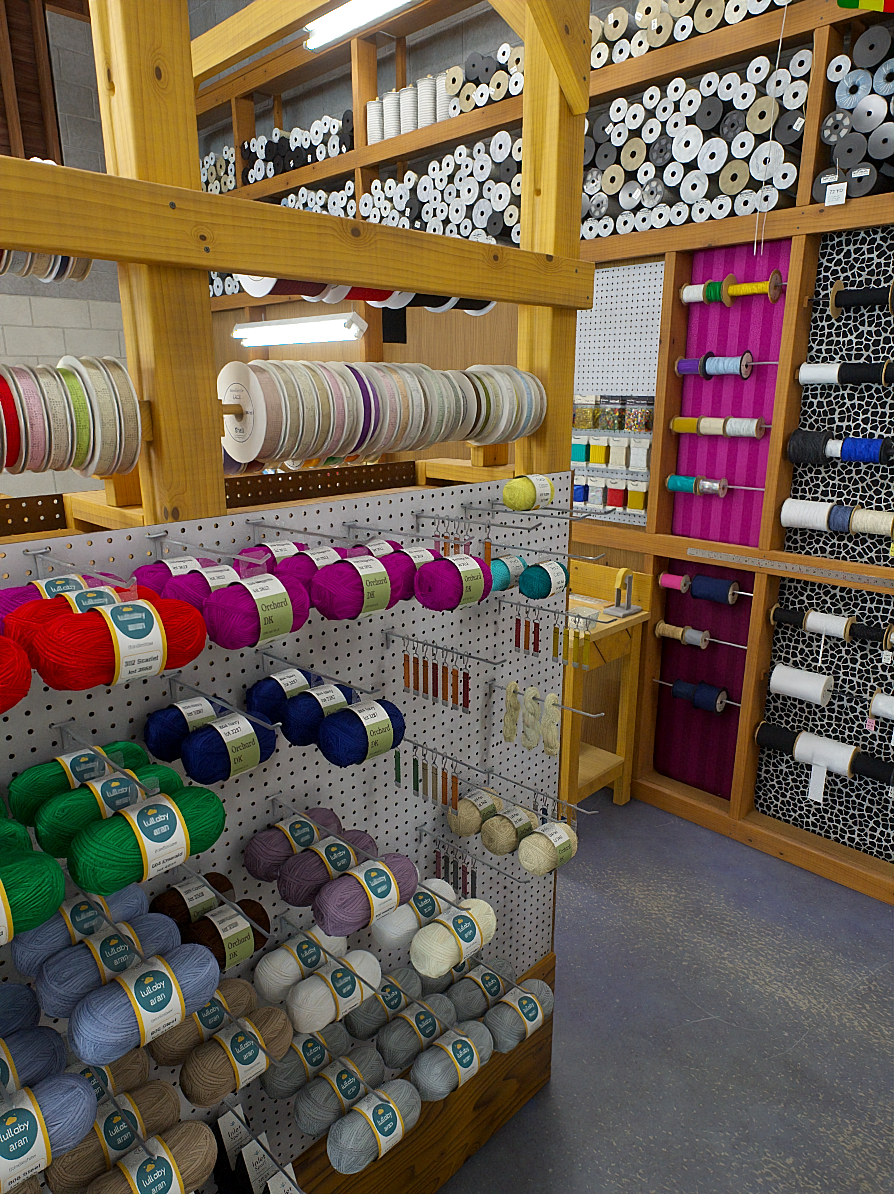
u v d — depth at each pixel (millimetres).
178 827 841
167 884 1193
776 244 2801
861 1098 2067
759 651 3017
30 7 5249
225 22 2053
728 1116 2017
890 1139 1955
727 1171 1877
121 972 927
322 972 1235
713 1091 2088
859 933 2687
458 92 3514
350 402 1223
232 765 983
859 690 2892
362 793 1421
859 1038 2257
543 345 1576
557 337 1575
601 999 2401
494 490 1519
